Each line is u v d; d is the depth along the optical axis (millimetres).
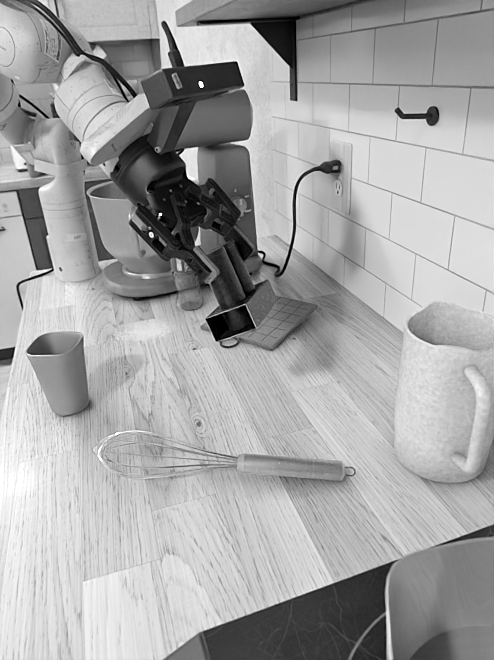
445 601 327
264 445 612
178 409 687
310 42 961
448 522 496
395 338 824
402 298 819
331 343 821
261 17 963
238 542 490
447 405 494
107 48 2721
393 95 743
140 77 2824
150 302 1009
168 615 428
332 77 905
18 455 622
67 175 1038
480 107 587
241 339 839
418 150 710
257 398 698
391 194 795
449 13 606
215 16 885
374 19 753
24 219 2414
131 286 1003
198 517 520
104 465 597
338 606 365
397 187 776
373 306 916
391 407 663
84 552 490
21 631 423
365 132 834
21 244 2424
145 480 571
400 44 705
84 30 2388
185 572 464
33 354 665
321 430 630
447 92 634
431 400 500
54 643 413
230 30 1434
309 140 1045
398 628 309
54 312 994
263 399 696
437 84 649
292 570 459
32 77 568
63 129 1010
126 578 462
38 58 553
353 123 865
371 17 759
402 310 826
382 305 885
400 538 483
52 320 961
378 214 842
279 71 1128
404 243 785
